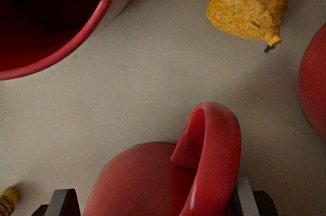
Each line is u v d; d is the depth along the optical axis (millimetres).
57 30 183
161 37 206
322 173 227
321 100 173
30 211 242
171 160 203
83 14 200
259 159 225
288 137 221
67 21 202
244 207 135
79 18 201
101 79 214
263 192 148
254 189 231
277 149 223
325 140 181
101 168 231
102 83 215
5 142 228
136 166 200
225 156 144
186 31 205
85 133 224
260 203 143
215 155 144
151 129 222
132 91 216
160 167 196
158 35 206
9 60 127
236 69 210
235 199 139
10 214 223
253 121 218
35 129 225
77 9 199
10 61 126
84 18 201
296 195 232
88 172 232
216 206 140
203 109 176
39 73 215
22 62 122
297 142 221
